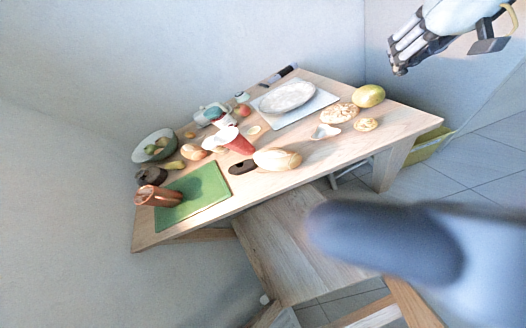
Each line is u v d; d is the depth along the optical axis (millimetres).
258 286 815
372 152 362
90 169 615
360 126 366
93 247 459
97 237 482
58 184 506
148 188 498
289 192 705
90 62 552
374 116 397
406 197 888
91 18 473
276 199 714
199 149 577
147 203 451
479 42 195
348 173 1092
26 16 439
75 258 418
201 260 683
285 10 581
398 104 387
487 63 484
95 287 407
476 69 515
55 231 427
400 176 954
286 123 509
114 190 625
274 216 676
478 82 537
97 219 515
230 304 637
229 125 598
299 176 396
